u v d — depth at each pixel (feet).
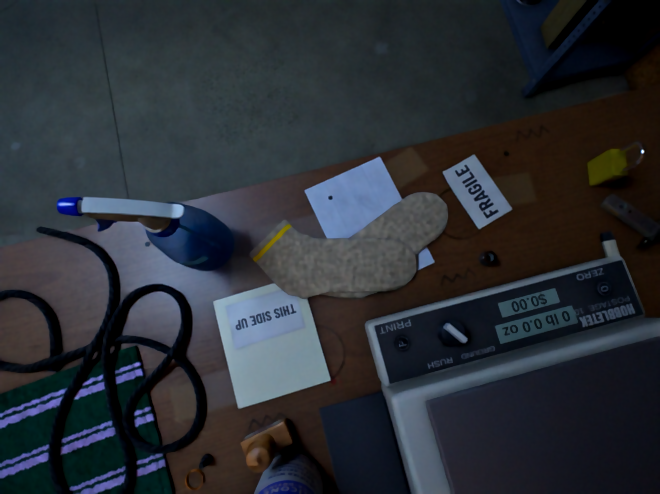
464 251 1.685
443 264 1.675
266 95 5.062
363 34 5.219
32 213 4.786
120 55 5.181
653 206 1.717
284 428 1.489
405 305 1.644
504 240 1.693
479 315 1.428
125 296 1.657
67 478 1.514
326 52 5.172
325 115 5.006
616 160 1.600
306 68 5.130
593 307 1.431
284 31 5.234
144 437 1.540
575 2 4.180
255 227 1.709
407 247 1.641
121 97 5.068
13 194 4.833
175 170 4.879
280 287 1.632
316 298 1.651
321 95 5.058
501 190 1.734
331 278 1.616
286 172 4.866
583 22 3.809
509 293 1.442
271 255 1.661
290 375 1.585
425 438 1.243
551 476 1.190
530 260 1.676
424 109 5.014
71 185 4.850
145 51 5.190
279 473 1.341
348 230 1.702
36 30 5.257
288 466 1.395
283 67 5.135
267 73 5.120
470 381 1.274
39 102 5.061
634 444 1.206
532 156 1.763
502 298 1.439
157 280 1.669
